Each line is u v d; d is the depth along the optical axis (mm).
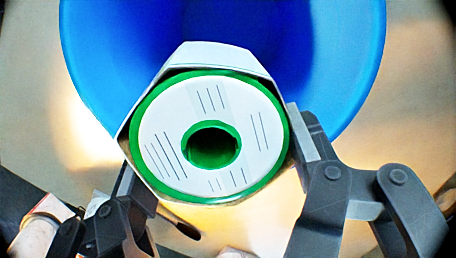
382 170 63
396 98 523
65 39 200
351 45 207
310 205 63
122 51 279
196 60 80
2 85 608
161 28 392
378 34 175
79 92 223
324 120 230
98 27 230
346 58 216
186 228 760
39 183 777
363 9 178
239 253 806
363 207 66
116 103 256
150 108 79
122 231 74
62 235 79
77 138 664
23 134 682
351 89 206
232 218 748
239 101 80
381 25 172
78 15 201
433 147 570
